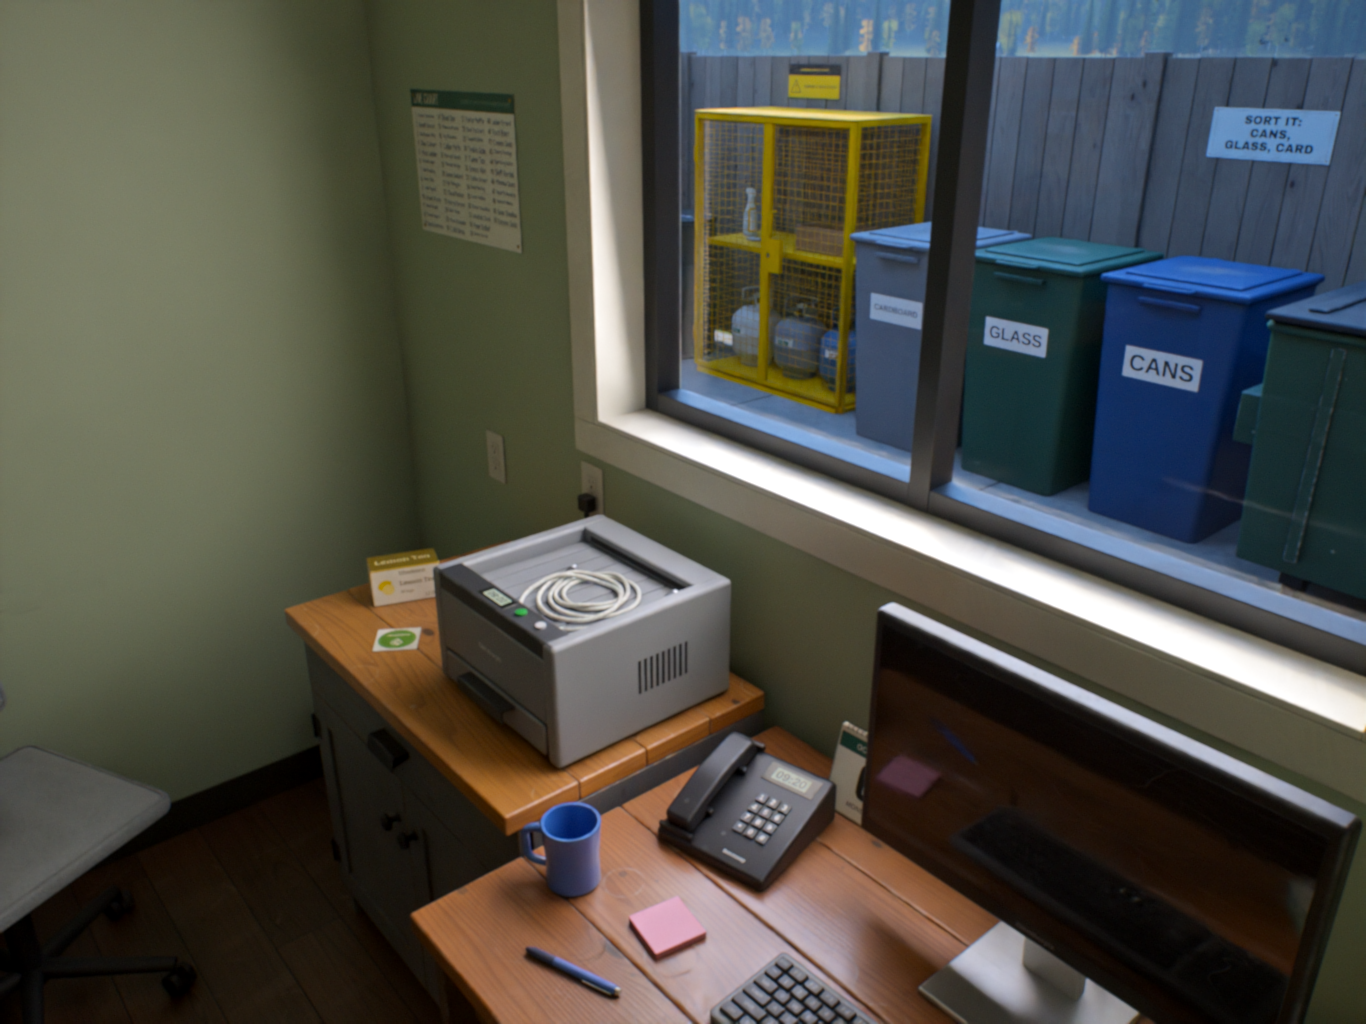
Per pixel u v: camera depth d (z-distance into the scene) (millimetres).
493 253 2279
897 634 1327
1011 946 1404
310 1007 2253
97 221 2226
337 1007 2253
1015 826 1259
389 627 2101
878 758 1410
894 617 1329
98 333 2290
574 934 1438
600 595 1808
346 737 2149
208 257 2386
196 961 2367
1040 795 1219
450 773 1701
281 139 2411
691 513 1976
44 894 1947
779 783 1631
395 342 2733
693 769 1767
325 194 2509
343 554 2816
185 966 2292
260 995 2282
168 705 2633
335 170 2508
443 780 1801
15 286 2167
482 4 2079
